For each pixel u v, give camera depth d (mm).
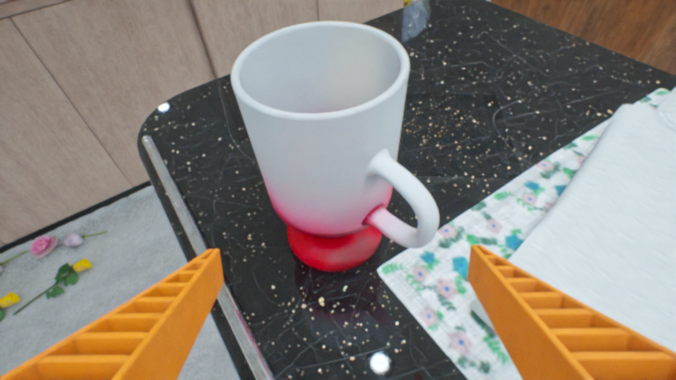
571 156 284
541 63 371
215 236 257
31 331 1259
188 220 236
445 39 414
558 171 275
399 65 155
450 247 239
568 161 281
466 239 242
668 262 211
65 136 1321
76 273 1399
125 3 1173
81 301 1321
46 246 1441
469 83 357
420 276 227
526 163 284
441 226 251
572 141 296
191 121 345
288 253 245
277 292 227
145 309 107
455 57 389
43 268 1423
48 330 1258
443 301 216
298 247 231
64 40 1144
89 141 1379
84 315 1285
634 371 79
